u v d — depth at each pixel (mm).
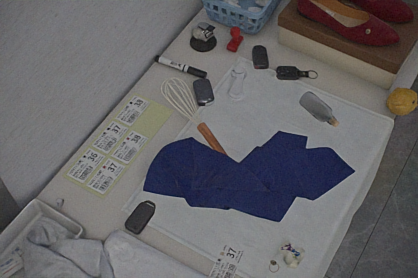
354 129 1300
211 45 1453
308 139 1287
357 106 1338
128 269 1106
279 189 1208
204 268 1119
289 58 1430
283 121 1318
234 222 1173
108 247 1133
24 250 1114
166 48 1495
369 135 1289
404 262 1897
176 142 1275
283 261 1122
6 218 1173
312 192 1208
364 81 1382
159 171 1242
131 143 1291
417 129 2204
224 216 1182
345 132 1296
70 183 1237
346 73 1398
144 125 1321
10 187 1153
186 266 1107
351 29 1306
